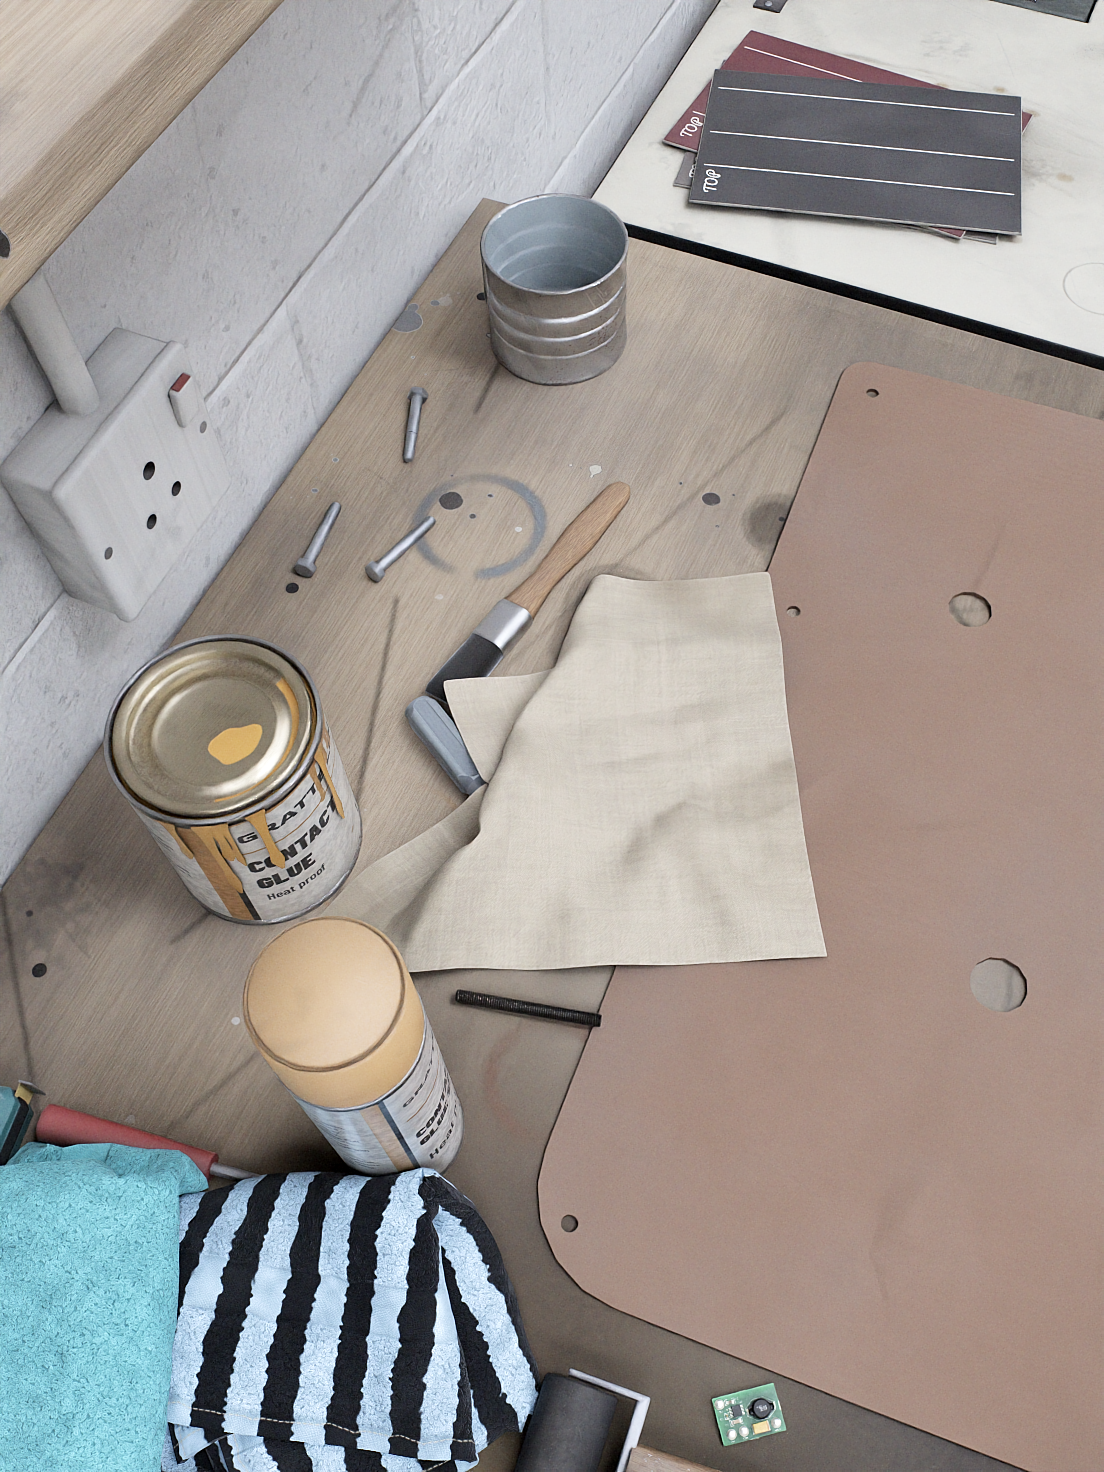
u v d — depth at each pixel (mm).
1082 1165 681
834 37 1349
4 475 669
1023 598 854
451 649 853
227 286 801
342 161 872
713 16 1373
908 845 772
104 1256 607
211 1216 662
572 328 916
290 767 661
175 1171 642
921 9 1369
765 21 1366
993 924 747
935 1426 625
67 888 780
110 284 701
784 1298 655
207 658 701
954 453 914
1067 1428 622
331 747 705
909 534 882
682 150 1268
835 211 1202
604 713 814
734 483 912
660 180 1247
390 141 920
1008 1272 657
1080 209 1212
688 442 931
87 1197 617
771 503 902
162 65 290
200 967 753
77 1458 575
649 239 1223
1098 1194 674
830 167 1232
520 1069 719
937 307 1155
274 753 674
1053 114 1280
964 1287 654
